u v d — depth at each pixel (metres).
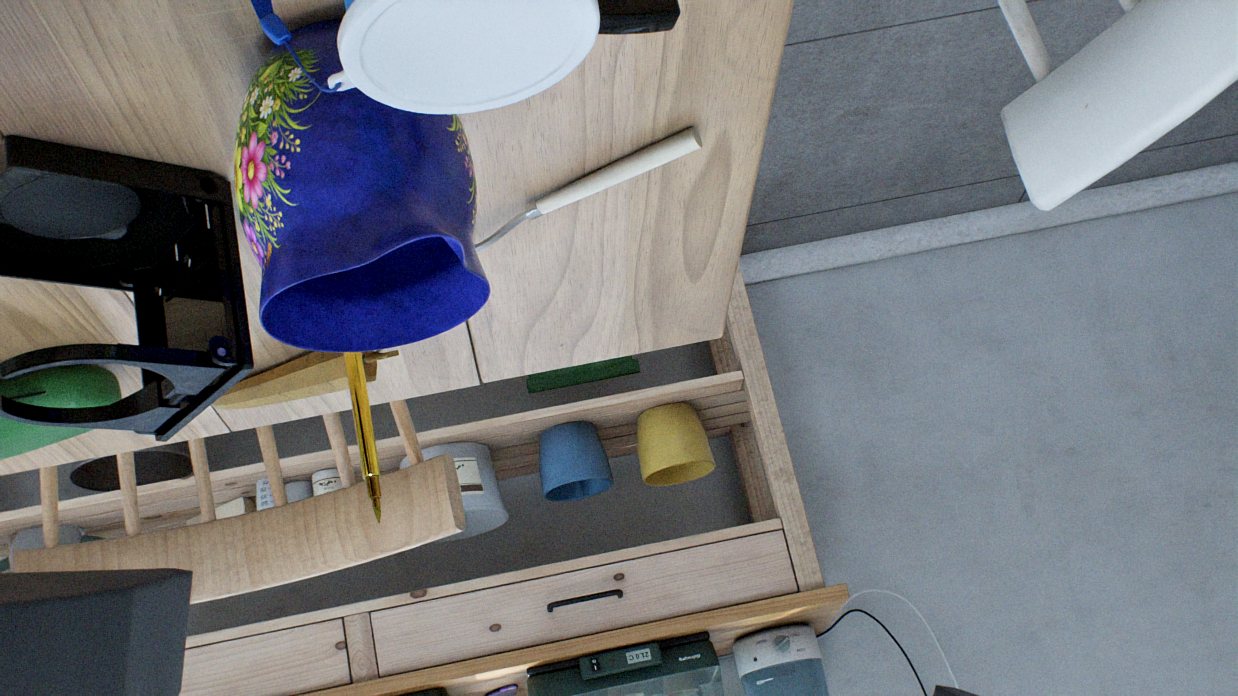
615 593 2.214
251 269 0.806
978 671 2.535
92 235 0.733
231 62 0.624
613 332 1.005
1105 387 2.727
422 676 2.185
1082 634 2.558
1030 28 0.825
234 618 2.567
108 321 0.830
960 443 2.687
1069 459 2.676
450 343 0.963
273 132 0.575
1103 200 2.857
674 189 0.821
